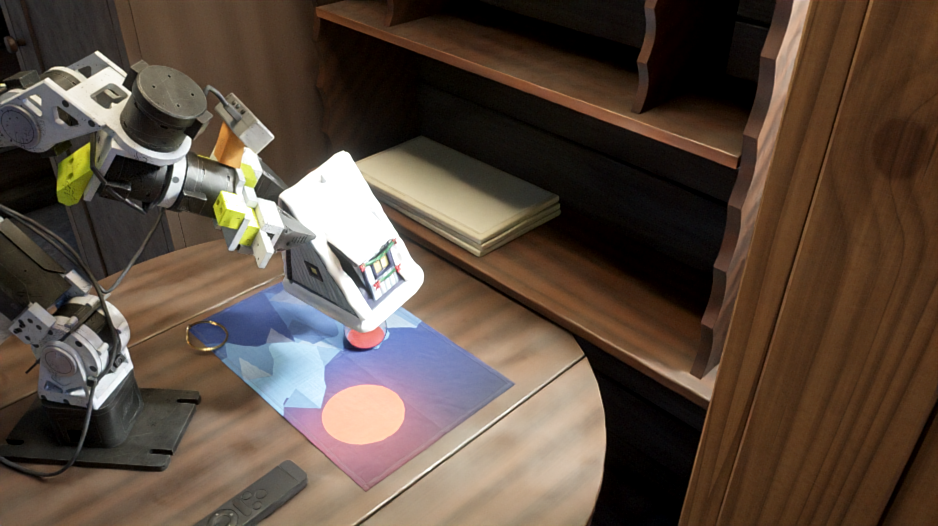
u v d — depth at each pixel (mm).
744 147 836
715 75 1036
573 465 923
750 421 654
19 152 2783
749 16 1103
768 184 565
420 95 1708
